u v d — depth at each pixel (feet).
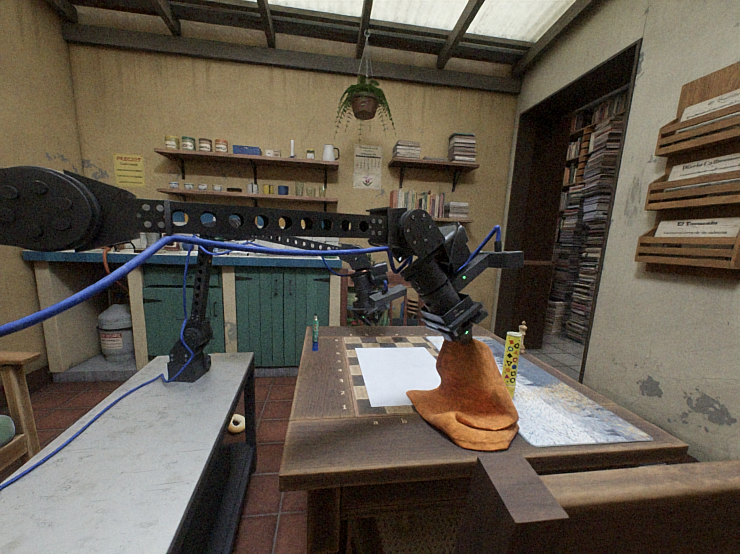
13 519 1.629
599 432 1.635
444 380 1.923
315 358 2.496
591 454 1.485
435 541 1.922
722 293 4.046
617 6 5.574
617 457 1.512
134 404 2.746
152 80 7.186
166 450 2.185
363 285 2.973
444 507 1.598
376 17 6.966
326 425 1.612
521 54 7.756
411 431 1.589
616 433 1.632
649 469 0.586
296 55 7.394
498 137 8.572
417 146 7.767
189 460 2.098
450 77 7.980
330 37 7.483
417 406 1.791
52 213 0.754
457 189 8.671
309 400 1.852
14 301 5.740
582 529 0.540
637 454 1.527
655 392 4.839
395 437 1.536
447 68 8.058
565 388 2.127
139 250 6.256
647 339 4.971
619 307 5.448
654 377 4.857
